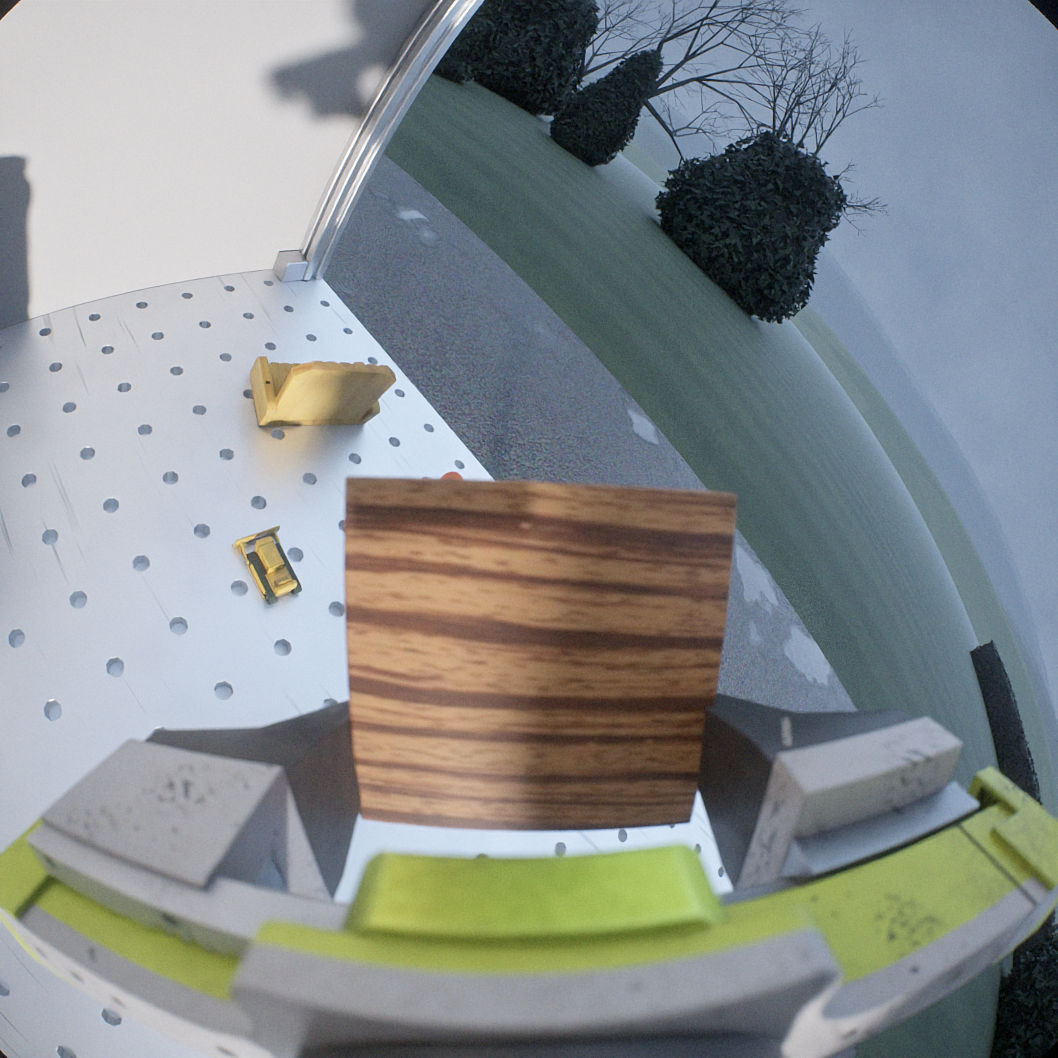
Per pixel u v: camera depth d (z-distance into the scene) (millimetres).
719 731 91
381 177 2750
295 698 273
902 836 51
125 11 95
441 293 2301
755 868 67
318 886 70
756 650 2399
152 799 52
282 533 323
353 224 2181
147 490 269
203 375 338
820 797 56
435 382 1885
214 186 297
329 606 329
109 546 236
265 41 198
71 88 117
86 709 185
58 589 201
